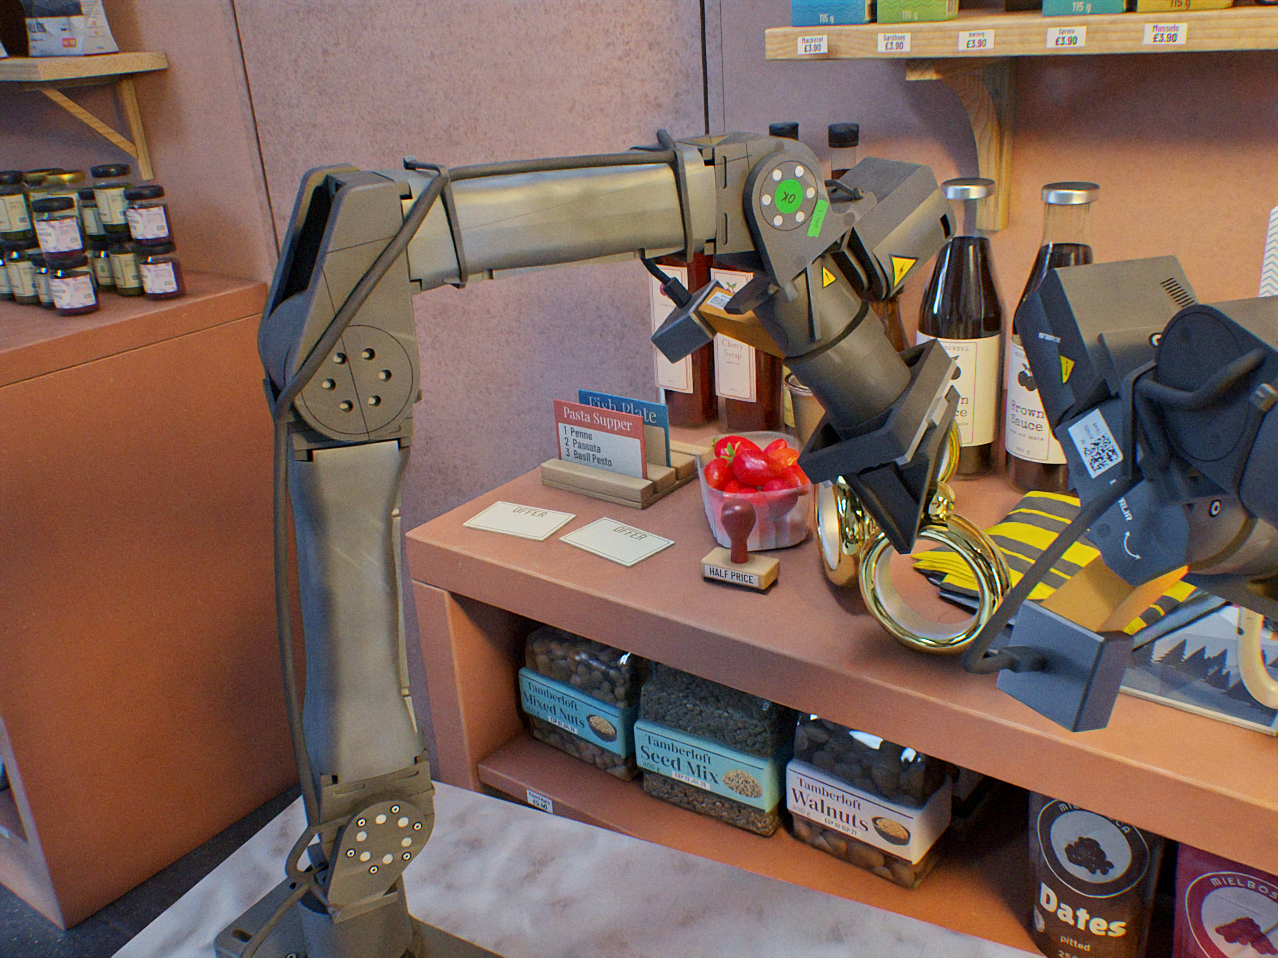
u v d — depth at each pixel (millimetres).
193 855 2177
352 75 1788
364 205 557
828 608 901
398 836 680
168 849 2147
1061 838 859
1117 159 1179
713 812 1038
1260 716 740
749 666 872
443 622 1083
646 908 774
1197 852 789
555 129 1590
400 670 668
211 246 2154
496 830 854
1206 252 1159
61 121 2310
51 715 1926
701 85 1433
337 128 1848
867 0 1079
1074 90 1181
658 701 1038
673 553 1002
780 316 712
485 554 1023
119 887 2084
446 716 1131
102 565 1945
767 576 925
